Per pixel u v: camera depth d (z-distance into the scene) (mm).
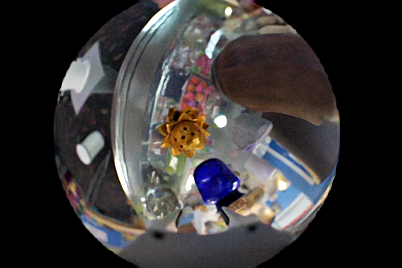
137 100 112
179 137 110
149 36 64
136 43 59
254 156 304
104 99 593
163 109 507
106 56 322
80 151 309
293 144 128
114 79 247
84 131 519
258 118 156
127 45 409
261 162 266
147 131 1012
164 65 760
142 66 91
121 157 133
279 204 1399
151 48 81
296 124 115
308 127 78
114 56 401
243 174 450
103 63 353
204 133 141
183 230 816
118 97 90
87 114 493
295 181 770
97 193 861
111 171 950
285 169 1101
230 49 63
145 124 968
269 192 2013
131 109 113
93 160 716
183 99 408
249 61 54
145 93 113
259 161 274
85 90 85
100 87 172
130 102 108
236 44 54
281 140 176
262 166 252
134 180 166
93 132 630
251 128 148
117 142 118
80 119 420
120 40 296
